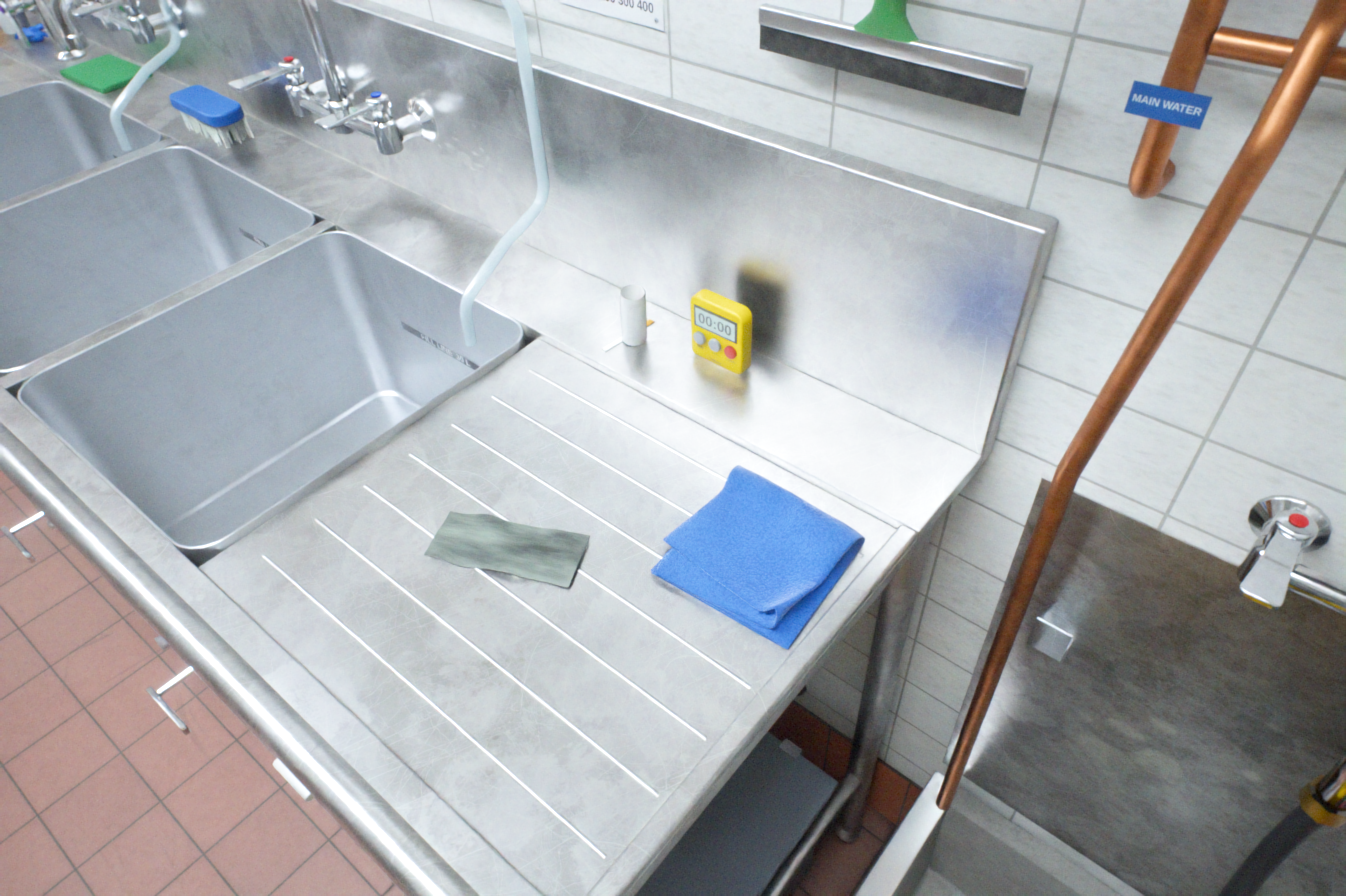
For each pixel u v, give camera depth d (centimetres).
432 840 67.6
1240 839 104.8
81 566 206.1
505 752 73.5
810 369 102.9
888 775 149.3
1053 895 128.5
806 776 131.3
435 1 114.4
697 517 89.0
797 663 76.8
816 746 160.3
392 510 93.1
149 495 127.5
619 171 105.2
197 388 126.2
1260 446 76.9
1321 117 61.4
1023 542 100.3
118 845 160.4
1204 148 66.9
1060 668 108.1
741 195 94.8
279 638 82.5
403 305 131.8
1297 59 52.7
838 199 87.0
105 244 151.6
